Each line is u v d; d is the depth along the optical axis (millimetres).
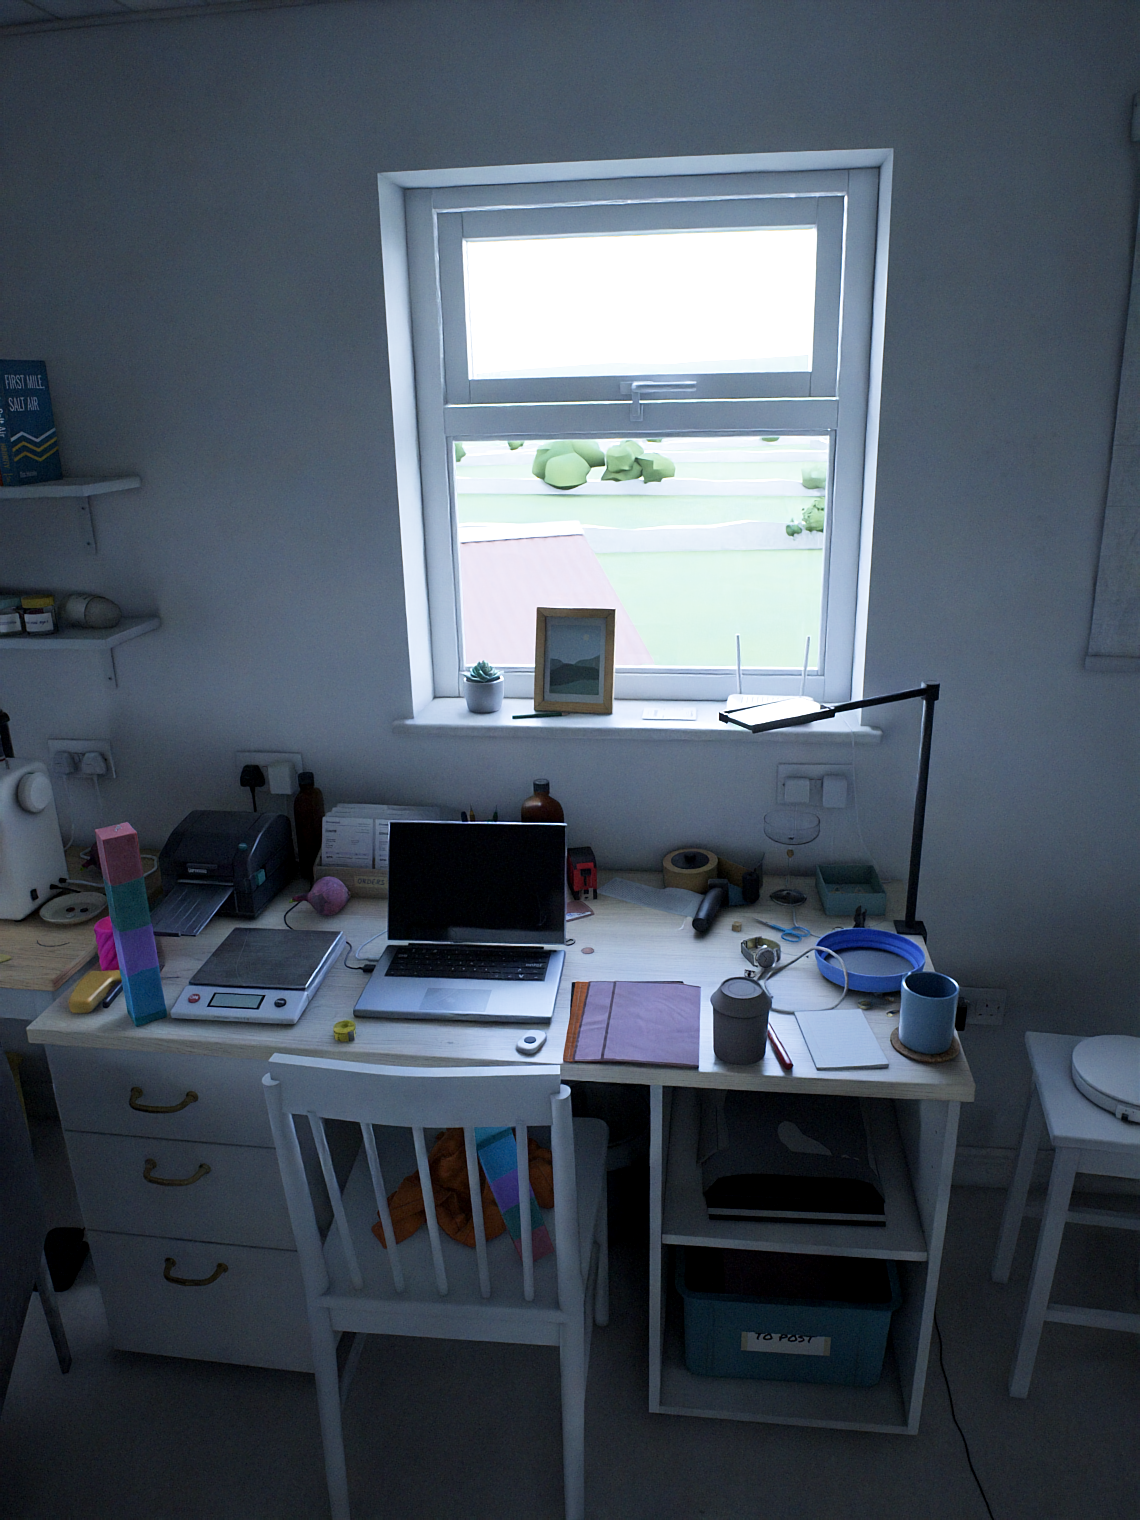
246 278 1948
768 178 1930
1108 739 2011
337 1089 1350
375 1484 1720
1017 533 1915
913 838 1879
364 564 2093
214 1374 1926
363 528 2070
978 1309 2027
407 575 2112
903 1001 1570
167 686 2232
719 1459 1750
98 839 1612
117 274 1975
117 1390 1894
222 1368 1939
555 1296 1520
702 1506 1673
